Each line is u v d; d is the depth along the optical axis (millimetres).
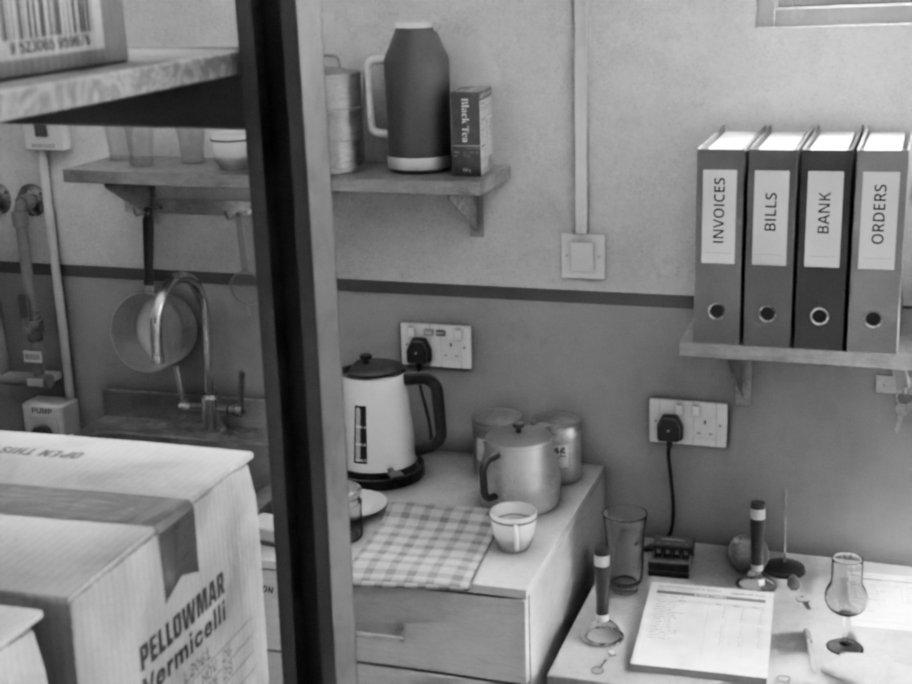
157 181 2679
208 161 2795
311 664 1131
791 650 2319
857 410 2568
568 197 2631
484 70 2617
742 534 2582
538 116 2608
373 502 2569
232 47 996
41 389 3125
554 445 2628
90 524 957
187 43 2793
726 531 2710
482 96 2515
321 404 1021
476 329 2761
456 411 2823
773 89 2465
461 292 2750
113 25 871
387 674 2356
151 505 984
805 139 2306
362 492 2604
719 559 2652
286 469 1075
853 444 2587
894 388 2534
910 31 2374
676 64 2505
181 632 986
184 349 2898
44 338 3086
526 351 2740
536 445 2492
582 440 2753
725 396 2638
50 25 810
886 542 2617
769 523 2678
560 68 2572
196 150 2850
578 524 2558
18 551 920
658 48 2507
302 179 978
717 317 2305
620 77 2542
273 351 1022
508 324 2737
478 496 2610
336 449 1053
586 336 2693
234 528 1057
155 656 954
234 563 1060
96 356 3057
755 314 2284
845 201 2194
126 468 1057
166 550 959
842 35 2408
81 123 1032
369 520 2519
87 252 2994
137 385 3045
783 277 2255
